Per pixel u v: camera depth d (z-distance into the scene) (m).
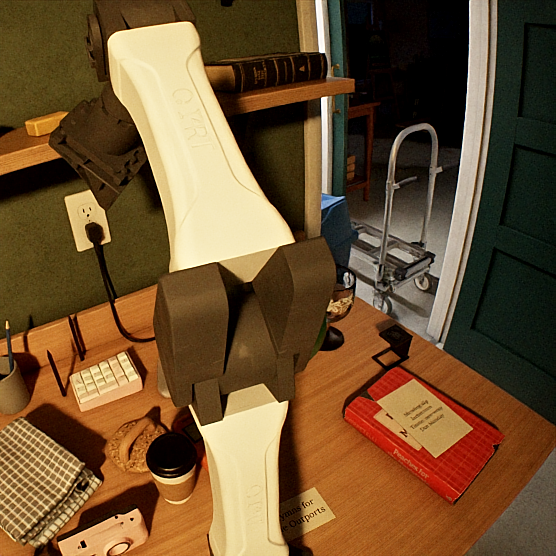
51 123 0.548
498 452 0.451
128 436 0.592
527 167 1.117
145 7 0.276
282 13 0.760
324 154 2.703
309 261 0.197
